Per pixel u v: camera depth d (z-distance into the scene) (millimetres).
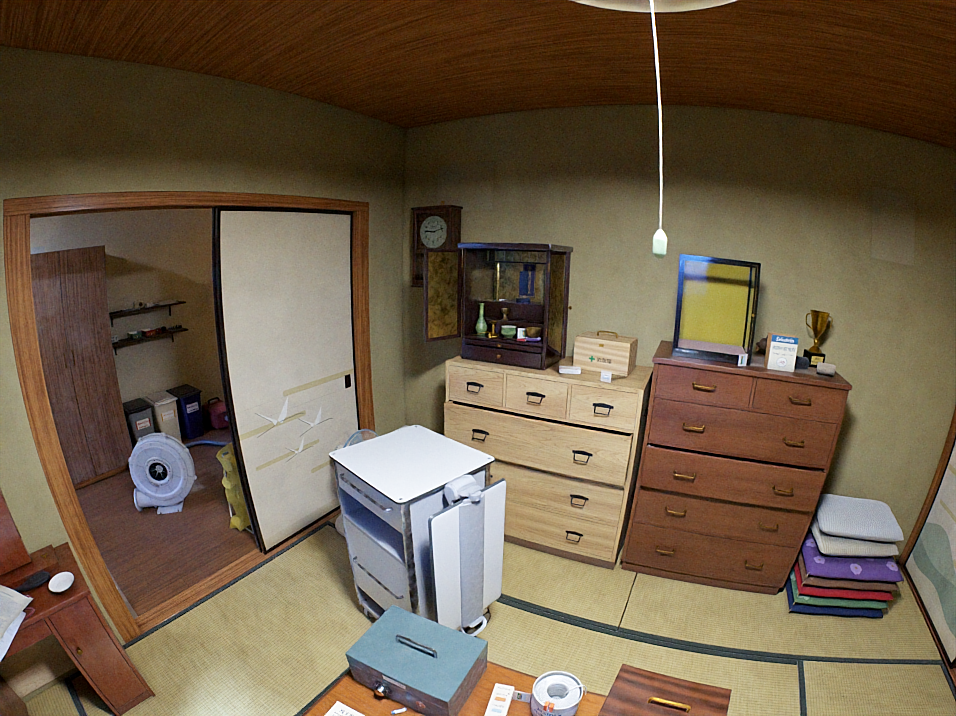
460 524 1300
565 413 2044
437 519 1223
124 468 2601
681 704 722
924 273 1420
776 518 1653
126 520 2026
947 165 1199
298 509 2280
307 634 1553
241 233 1750
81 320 2159
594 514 2083
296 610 1687
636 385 1915
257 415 1983
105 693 790
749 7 849
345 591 1873
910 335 1524
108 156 1040
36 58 634
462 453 1564
